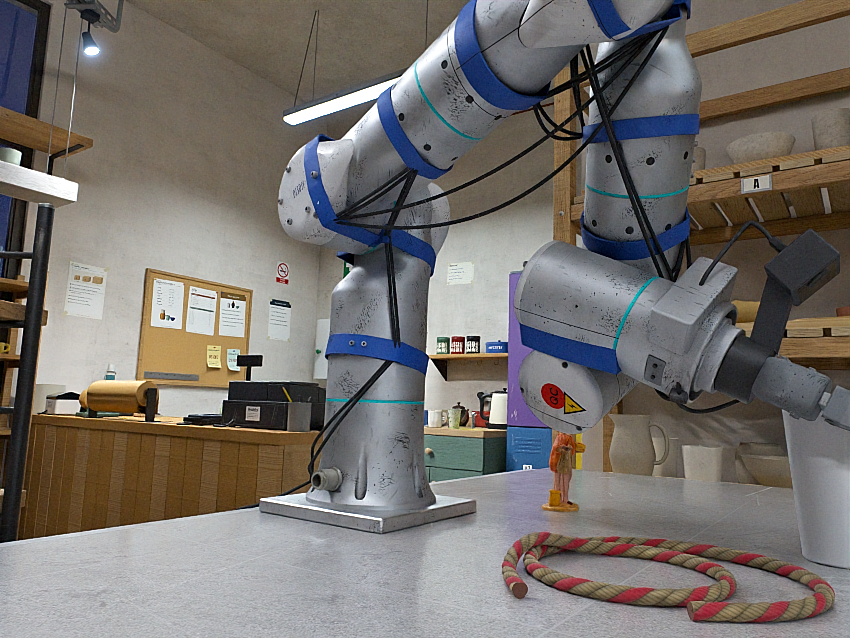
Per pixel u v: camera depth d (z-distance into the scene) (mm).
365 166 679
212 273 4219
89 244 3555
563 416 659
